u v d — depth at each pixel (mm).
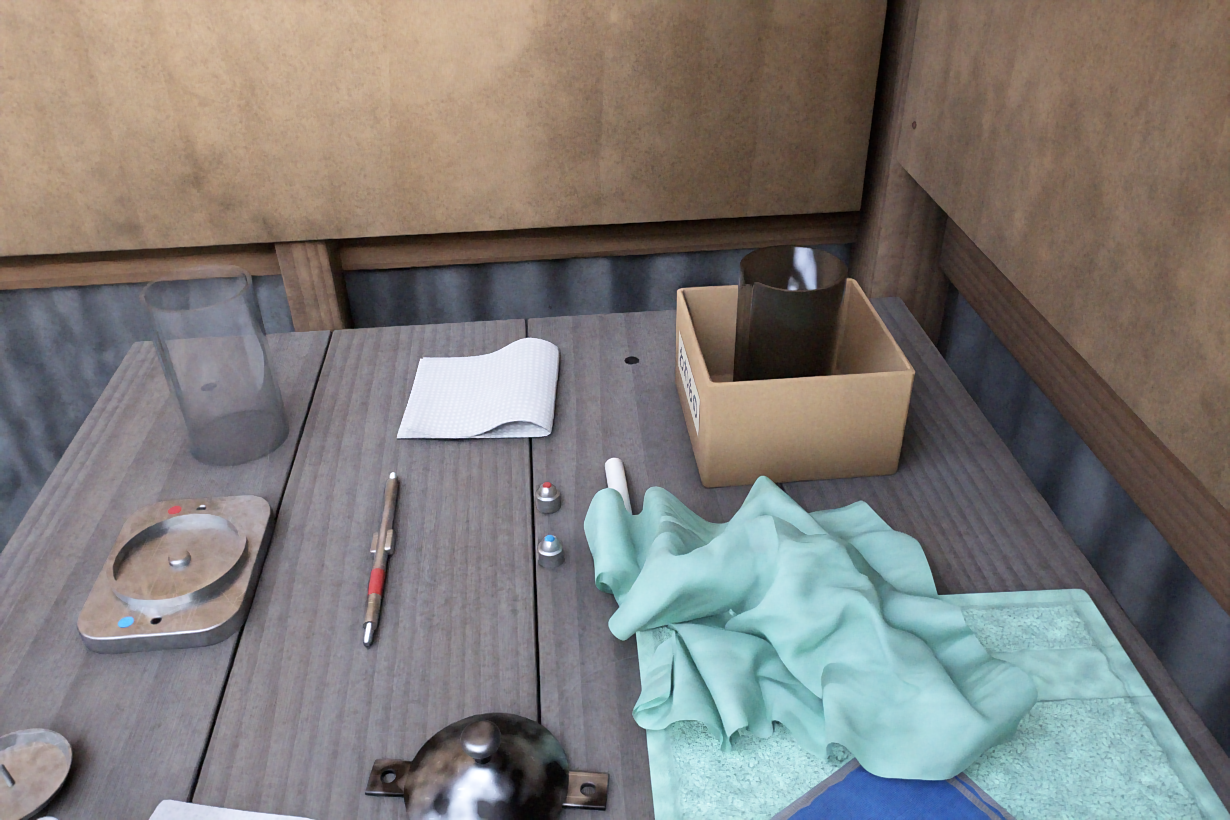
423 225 844
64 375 1002
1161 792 440
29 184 793
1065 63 563
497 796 430
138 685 505
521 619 539
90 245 826
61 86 753
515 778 436
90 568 579
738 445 613
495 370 738
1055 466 794
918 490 626
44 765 459
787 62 794
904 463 649
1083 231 556
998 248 660
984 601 539
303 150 798
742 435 608
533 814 430
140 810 445
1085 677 494
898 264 909
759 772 452
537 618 580
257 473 652
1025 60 608
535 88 787
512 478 643
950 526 596
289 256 861
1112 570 696
